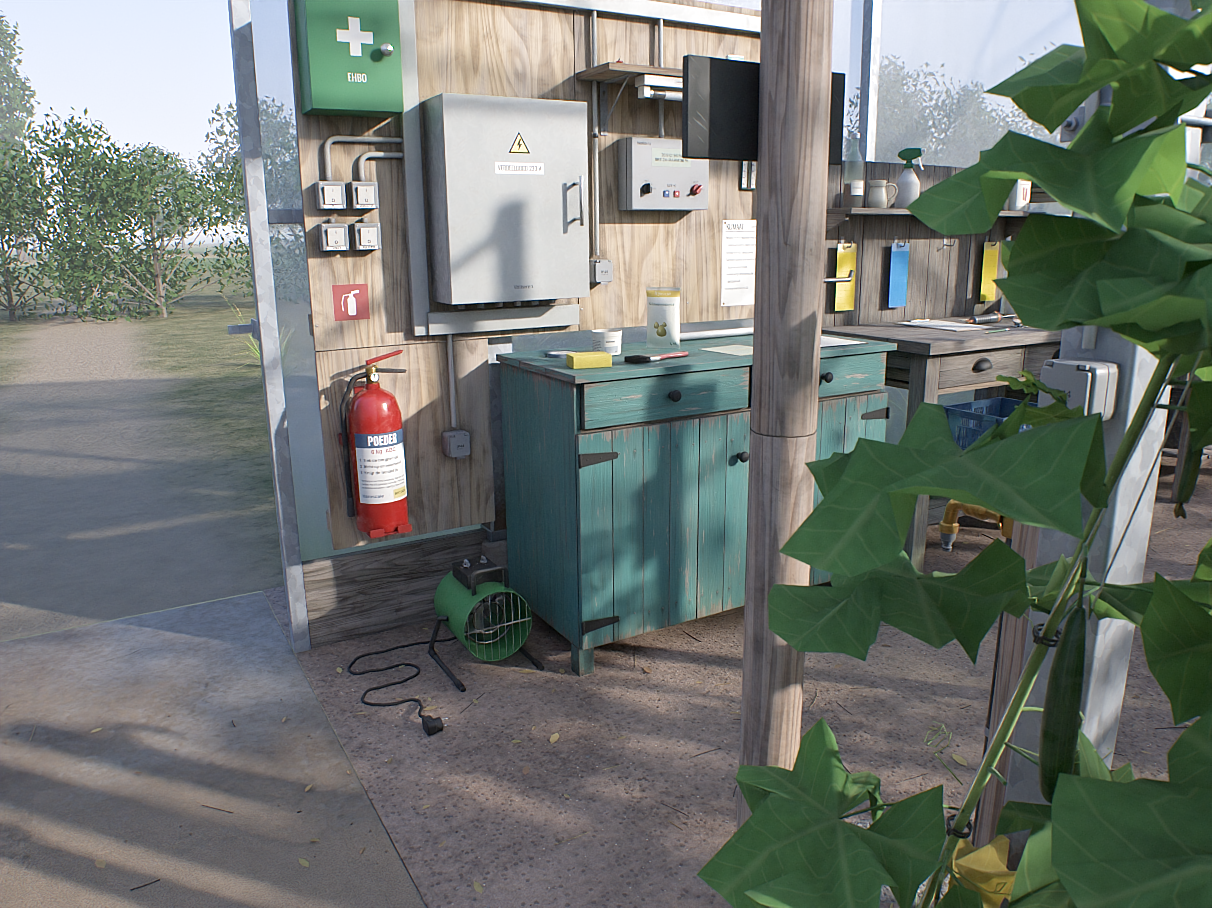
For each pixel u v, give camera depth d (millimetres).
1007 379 740
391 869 1738
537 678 2498
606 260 2756
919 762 2069
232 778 2037
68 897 1648
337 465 2521
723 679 2479
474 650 2511
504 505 2890
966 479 652
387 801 1953
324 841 1821
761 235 1002
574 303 2801
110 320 13580
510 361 2600
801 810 889
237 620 2894
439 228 2437
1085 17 525
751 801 959
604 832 1844
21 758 2105
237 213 14022
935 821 847
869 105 3368
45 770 2058
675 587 2593
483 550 2907
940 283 3625
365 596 2746
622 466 2407
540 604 2677
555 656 2628
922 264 3547
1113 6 517
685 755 2118
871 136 3405
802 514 1064
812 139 955
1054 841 563
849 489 675
